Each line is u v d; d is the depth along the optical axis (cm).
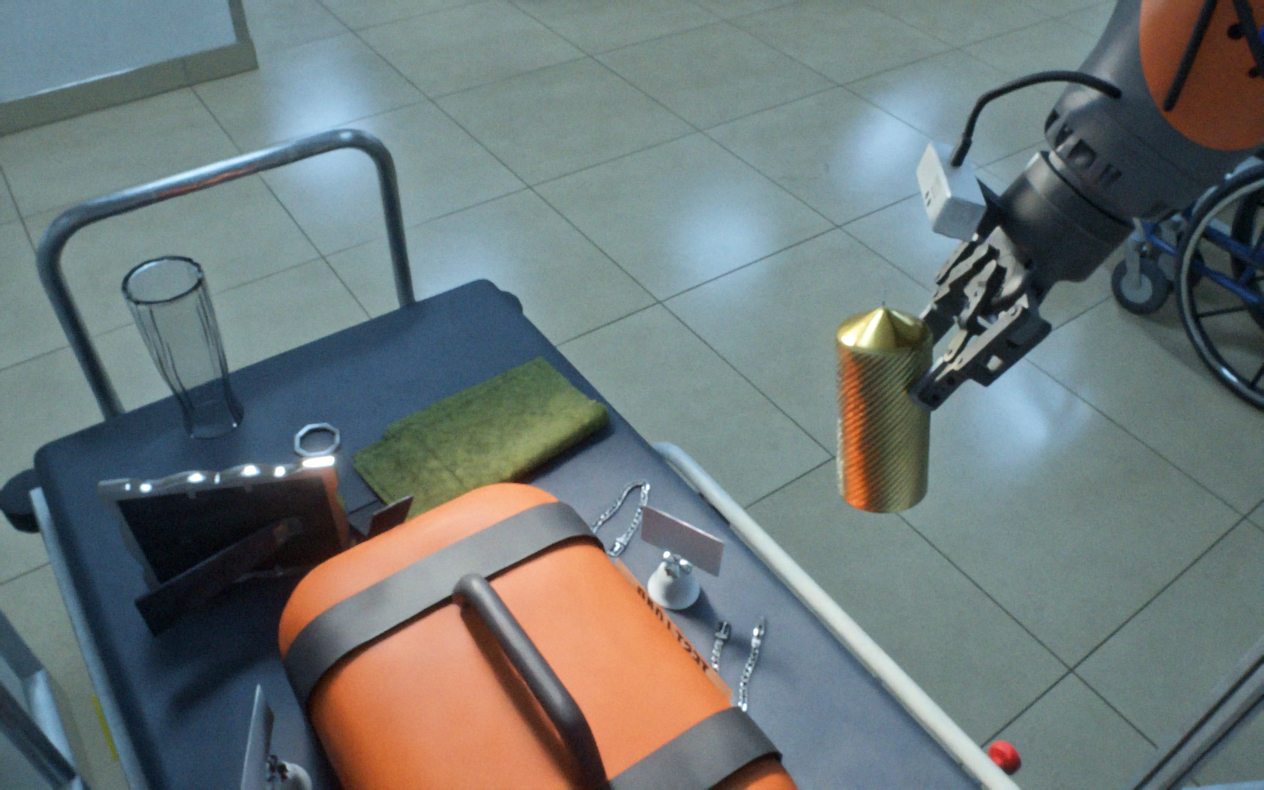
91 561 94.6
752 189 268.7
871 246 251.6
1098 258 57.0
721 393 209.3
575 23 343.4
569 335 220.8
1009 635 168.3
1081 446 202.5
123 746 89.8
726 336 223.0
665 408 205.3
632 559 98.0
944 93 317.4
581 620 75.6
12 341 211.5
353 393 113.3
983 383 59.7
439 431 107.3
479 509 83.7
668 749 67.9
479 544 79.9
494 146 279.4
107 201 100.5
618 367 213.8
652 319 226.2
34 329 214.7
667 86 311.1
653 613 79.5
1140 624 170.8
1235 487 195.8
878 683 89.5
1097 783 149.0
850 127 297.1
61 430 193.1
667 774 66.5
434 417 108.8
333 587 77.5
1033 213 56.6
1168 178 51.7
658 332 222.9
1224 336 231.7
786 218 259.1
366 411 111.3
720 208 261.1
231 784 79.4
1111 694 160.5
